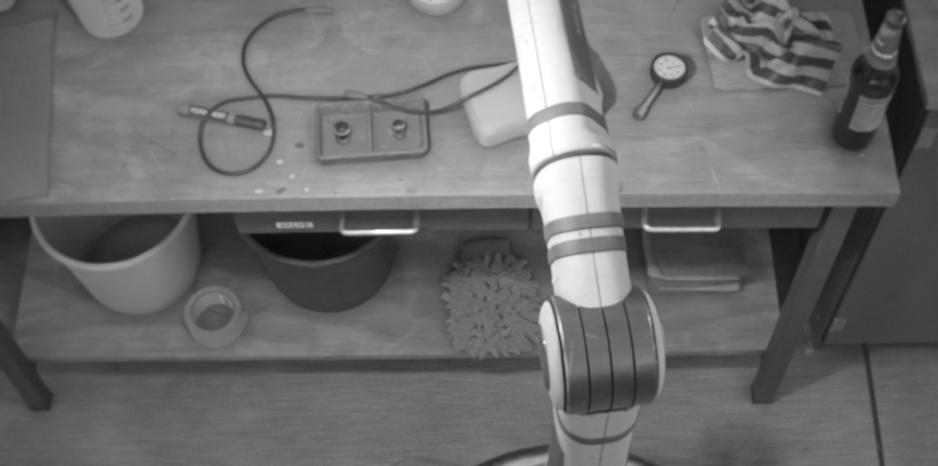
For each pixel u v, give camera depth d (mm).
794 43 1948
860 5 2079
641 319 1314
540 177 1352
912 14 2023
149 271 2408
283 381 2691
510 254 2637
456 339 2539
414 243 2663
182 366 2701
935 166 2121
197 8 2043
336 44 2014
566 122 1356
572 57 1392
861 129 1887
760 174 1922
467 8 2052
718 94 1987
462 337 2538
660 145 1940
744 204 1932
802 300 2305
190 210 1905
